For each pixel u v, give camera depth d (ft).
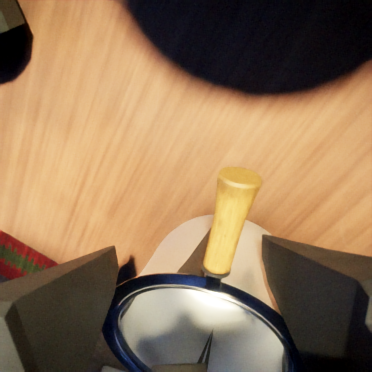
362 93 0.483
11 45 0.596
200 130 0.581
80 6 0.529
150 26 0.515
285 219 0.626
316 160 0.552
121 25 0.526
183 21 0.499
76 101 0.619
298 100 0.512
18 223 0.846
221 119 0.561
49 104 0.638
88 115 0.627
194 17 0.492
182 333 0.731
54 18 0.550
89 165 0.688
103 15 0.526
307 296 0.376
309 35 0.464
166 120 0.589
